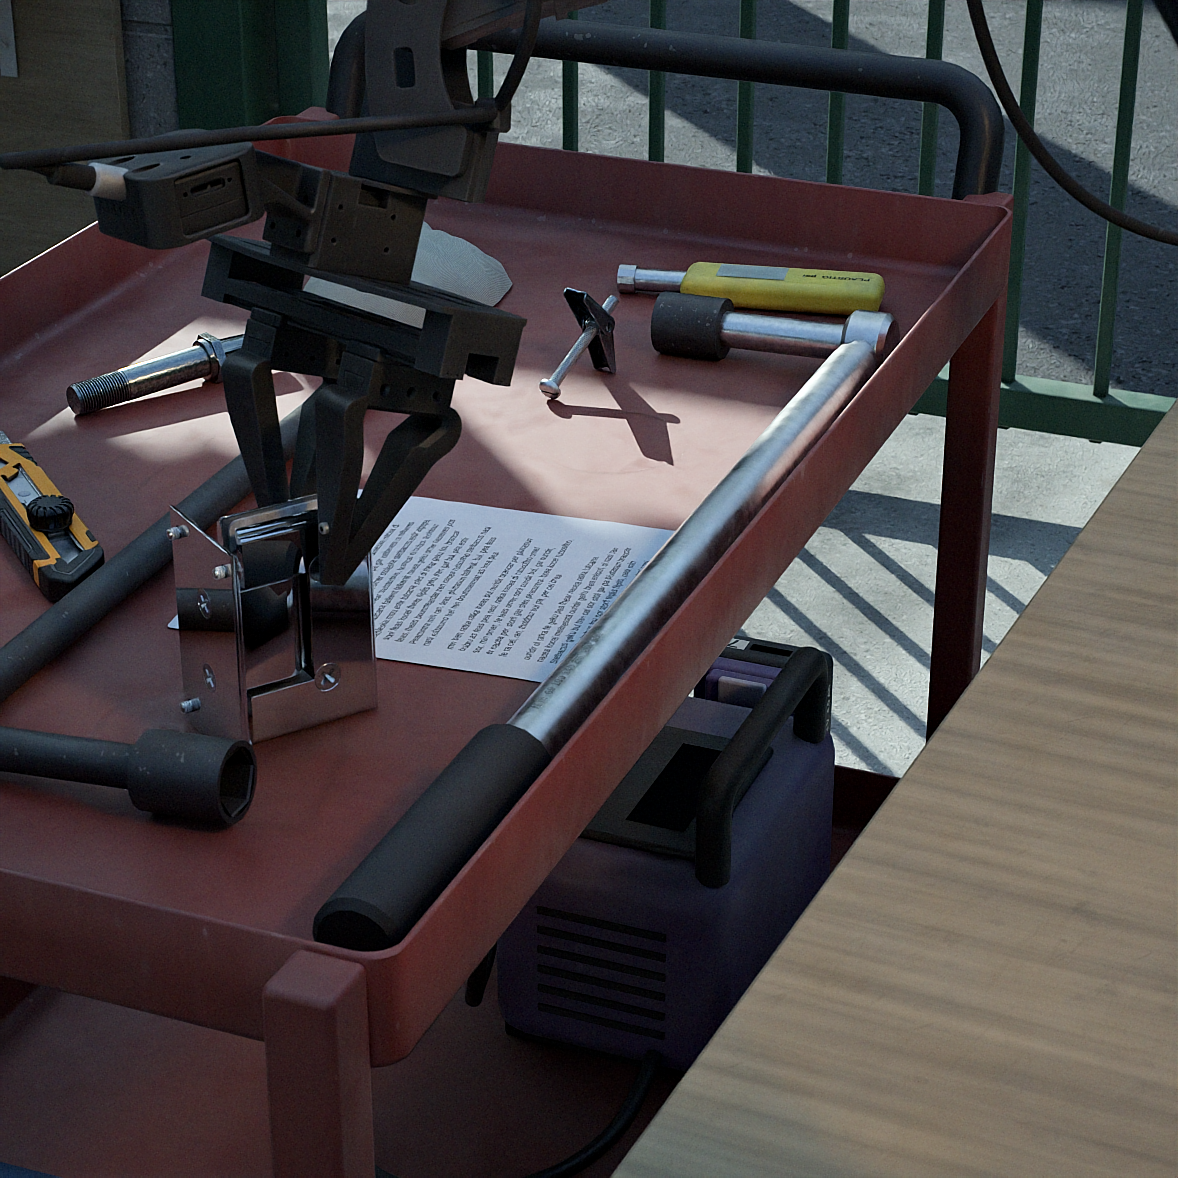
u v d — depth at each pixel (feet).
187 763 3.223
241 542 3.309
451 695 3.564
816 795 4.970
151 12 11.283
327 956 2.803
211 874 3.186
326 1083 2.773
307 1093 2.789
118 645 3.685
